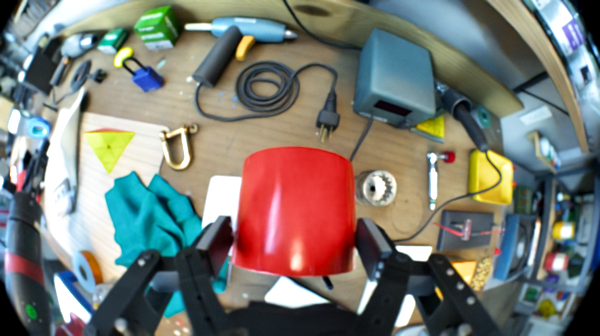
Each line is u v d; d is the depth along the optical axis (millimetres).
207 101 271
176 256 69
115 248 216
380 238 89
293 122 272
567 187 406
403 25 221
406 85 211
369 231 97
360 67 272
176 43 288
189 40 290
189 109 267
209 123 265
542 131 277
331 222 104
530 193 467
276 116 272
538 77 160
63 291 193
